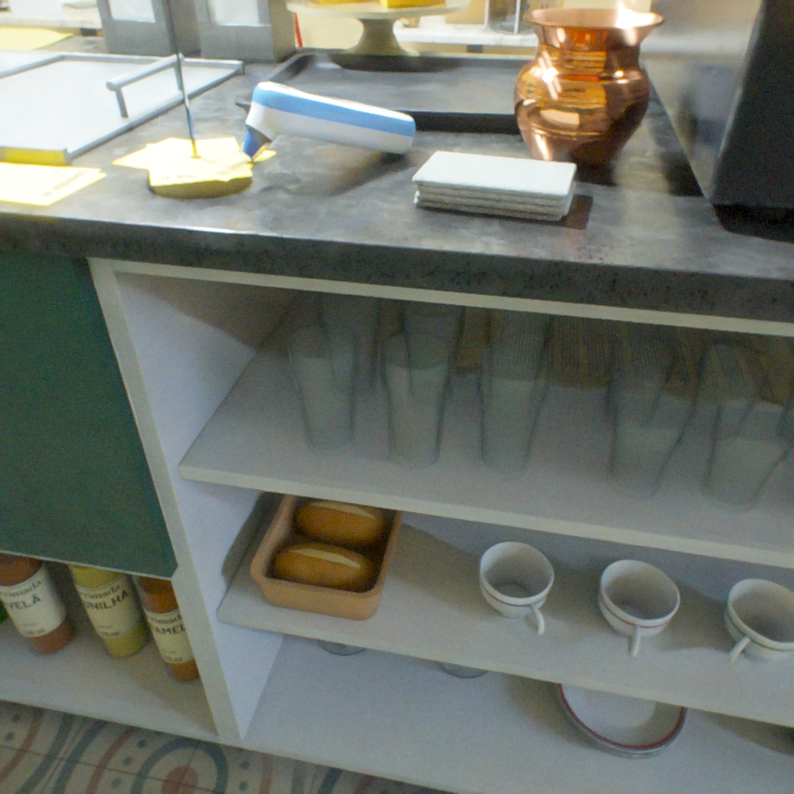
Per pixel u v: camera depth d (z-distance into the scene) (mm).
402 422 732
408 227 454
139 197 498
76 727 1109
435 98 742
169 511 697
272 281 510
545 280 423
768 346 860
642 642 786
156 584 931
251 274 510
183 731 988
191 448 696
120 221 461
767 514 624
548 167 488
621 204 490
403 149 571
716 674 755
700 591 845
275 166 558
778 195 433
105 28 931
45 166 546
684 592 844
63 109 680
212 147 537
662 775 938
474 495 642
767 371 814
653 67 738
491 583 832
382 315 923
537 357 837
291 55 961
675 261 412
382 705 1016
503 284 431
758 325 456
